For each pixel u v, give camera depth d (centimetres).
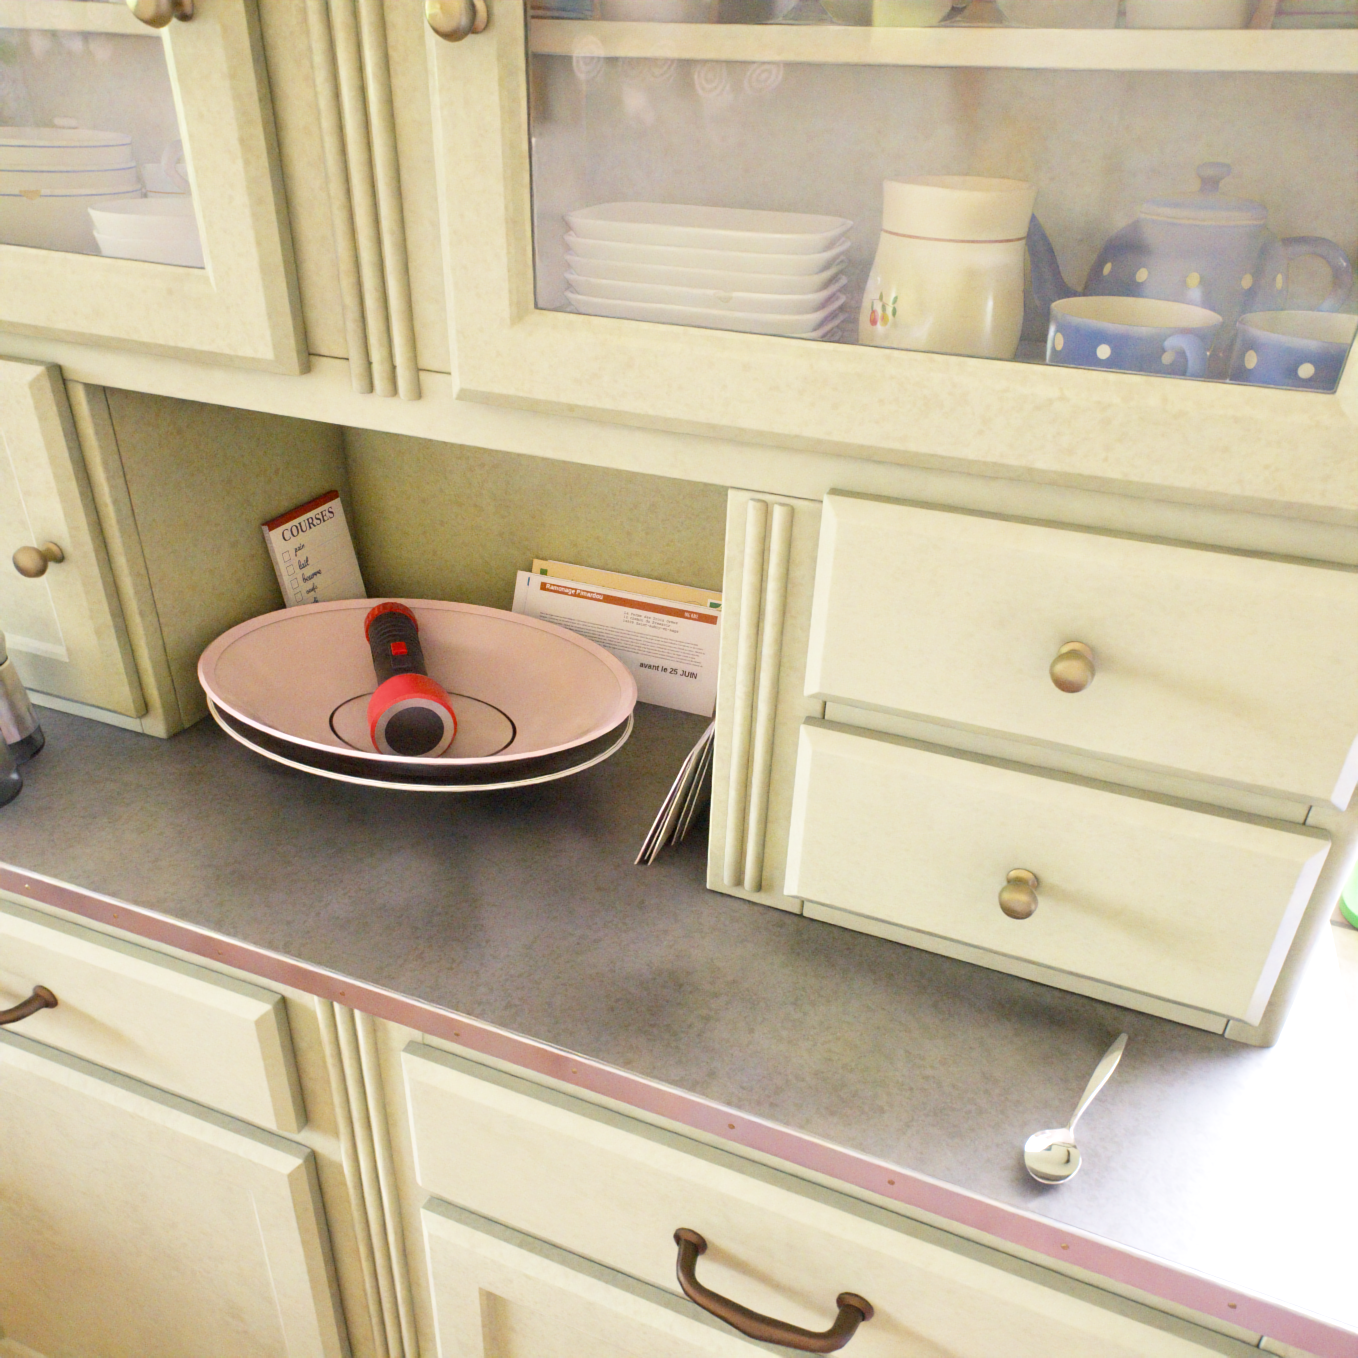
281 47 63.1
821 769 69.3
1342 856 61.7
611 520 102.5
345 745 91.5
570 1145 72.2
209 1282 103.7
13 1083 98.2
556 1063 67.7
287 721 91.7
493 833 85.7
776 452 63.1
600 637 105.3
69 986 86.9
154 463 88.2
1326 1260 57.1
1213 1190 60.3
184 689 96.3
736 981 72.6
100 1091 93.8
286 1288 96.9
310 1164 88.8
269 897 78.5
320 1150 88.5
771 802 74.6
